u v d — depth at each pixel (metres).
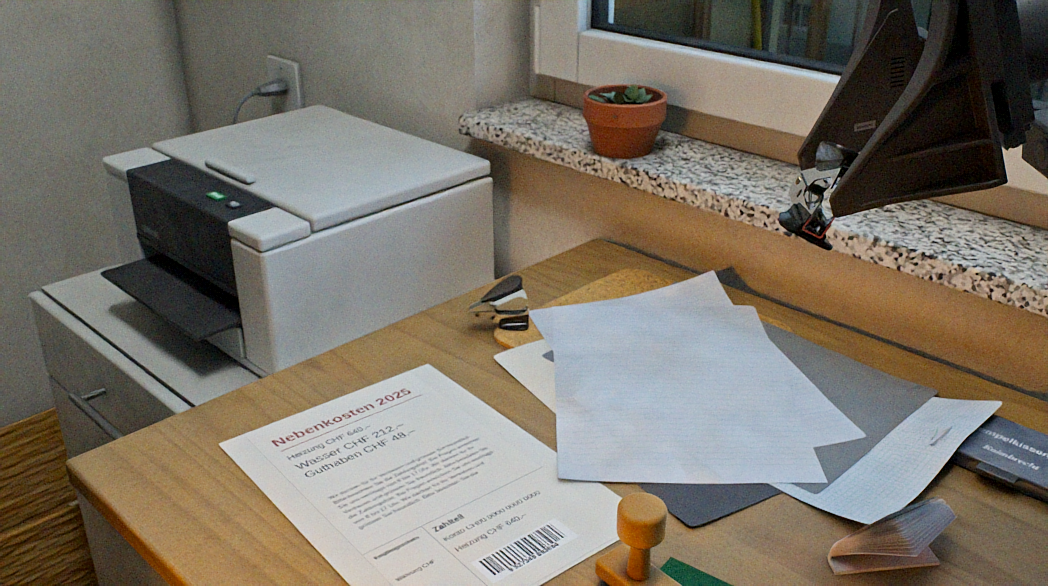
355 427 0.861
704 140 1.218
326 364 0.960
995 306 0.919
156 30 1.848
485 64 1.333
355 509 0.762
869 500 0.766
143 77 1.859
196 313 1.173
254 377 1.172
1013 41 0.470
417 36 1.385
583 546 0.723
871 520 0.734
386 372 0.946
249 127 1.403
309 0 1.541
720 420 0.862
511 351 0.973
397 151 1.304
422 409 0.886
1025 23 0.477
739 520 0.751
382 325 1.224
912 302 0.977
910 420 0.860
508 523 0.746
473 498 0.773
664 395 0.893
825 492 0.778
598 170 1.172
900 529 0.684
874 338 1.020
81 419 1.383
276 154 1.296
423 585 0.688
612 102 1.152
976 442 0.813
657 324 1.015
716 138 1.204
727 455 0.820
